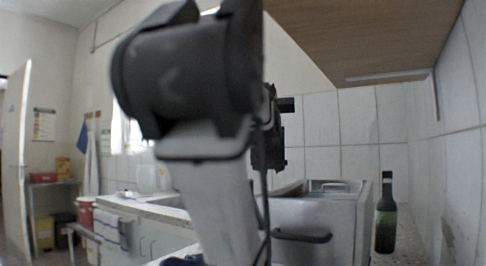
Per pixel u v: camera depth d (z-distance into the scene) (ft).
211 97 0.463
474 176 0.794
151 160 6.703
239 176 0.610
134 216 3.909
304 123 4.616
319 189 1.942
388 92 3.860
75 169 9.382
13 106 6.674
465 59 0.817
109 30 8.683
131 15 7.955
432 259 1.440
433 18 0.842
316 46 1.233
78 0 8.041
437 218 1.434
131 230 4.066
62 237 8.229
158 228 3.700
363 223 1.009
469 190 0.846
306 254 1.128
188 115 0.527
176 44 0.459
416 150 2.584
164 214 3.564
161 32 0.498
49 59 9.123
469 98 0.828
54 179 8.125
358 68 1.554
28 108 8.365
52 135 9.212
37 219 7.568
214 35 0.444
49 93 9.151
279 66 4.980
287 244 1.183
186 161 0.556
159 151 0.563
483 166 0.702
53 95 9.305
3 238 7.914
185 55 0.449
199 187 0.593
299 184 1.843
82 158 9.055
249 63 0.436
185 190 0.617
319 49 1.270
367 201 1.179
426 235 1.781
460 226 0.926
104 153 8.044
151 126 0.521
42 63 8.860
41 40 8.768
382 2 0.790
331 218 1.085
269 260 0.824
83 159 9.002
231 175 0.570
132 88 0.485
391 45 1.157
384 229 1.865
